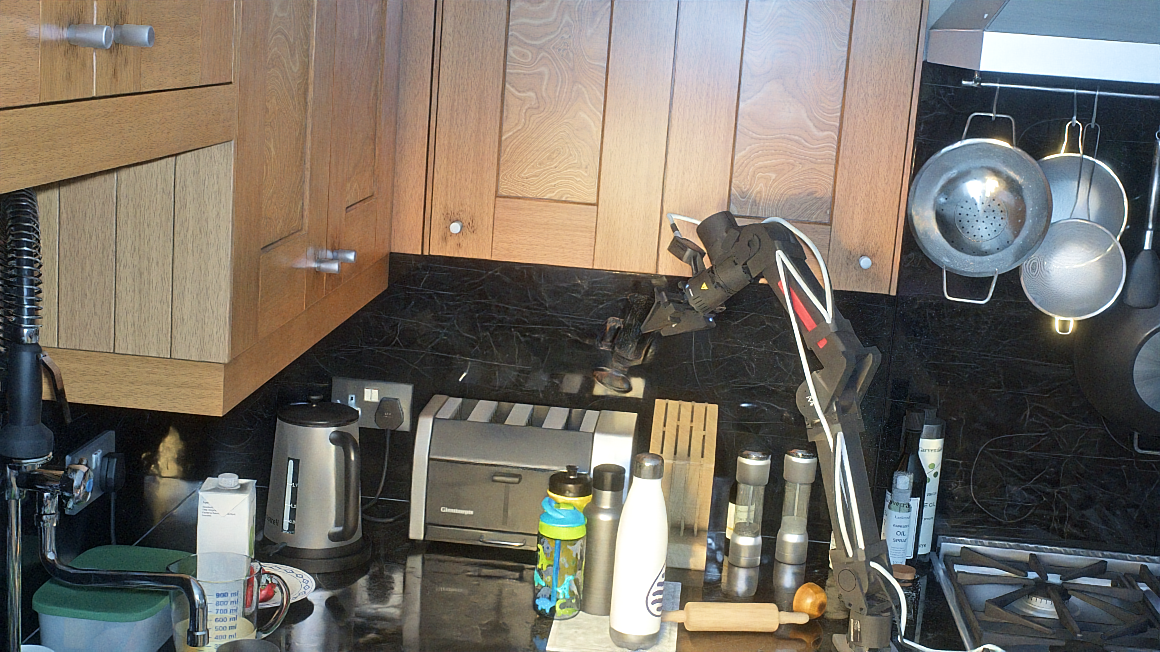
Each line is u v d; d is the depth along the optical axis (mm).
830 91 2635
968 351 2690
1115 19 2060
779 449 2752
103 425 2330
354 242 2445
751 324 2714
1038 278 2656
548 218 2711
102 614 2031
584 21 2649
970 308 2676
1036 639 2305
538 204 2708
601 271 2720
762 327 2714
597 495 2319
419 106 2692
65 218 1816
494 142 2694
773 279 2321
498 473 2541
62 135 1310
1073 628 2356
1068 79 2590
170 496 2666
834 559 2271
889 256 2671
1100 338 2581
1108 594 2549
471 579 2467
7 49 1195
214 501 2124
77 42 1303
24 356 1513
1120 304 2564
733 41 2626
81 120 1346
